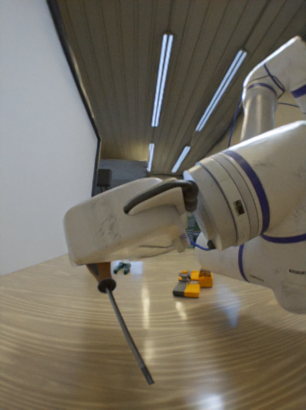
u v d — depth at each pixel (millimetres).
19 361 110
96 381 112
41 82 448
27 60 338
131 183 99
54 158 656
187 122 3915
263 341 161
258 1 938
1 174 352
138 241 94
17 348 128
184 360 150
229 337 186
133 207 89
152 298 345
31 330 172
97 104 3283
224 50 1831
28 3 222
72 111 771
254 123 339
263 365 118
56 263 594
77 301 297
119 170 6273
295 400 61
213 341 182
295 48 246
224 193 128
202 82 2581
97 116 3723
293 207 127
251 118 352
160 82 2625
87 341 177
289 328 173
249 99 394
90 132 1143
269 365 115
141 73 2470
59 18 363
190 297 345
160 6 1266
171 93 2935
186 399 93
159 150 5600
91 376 118
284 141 126
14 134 381
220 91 2688
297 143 120
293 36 1213
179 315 266
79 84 745
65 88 640
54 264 574
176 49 1945
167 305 309
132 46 1915
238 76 2287
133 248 114
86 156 1113
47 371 110
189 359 151
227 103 3048
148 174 8091
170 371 133
